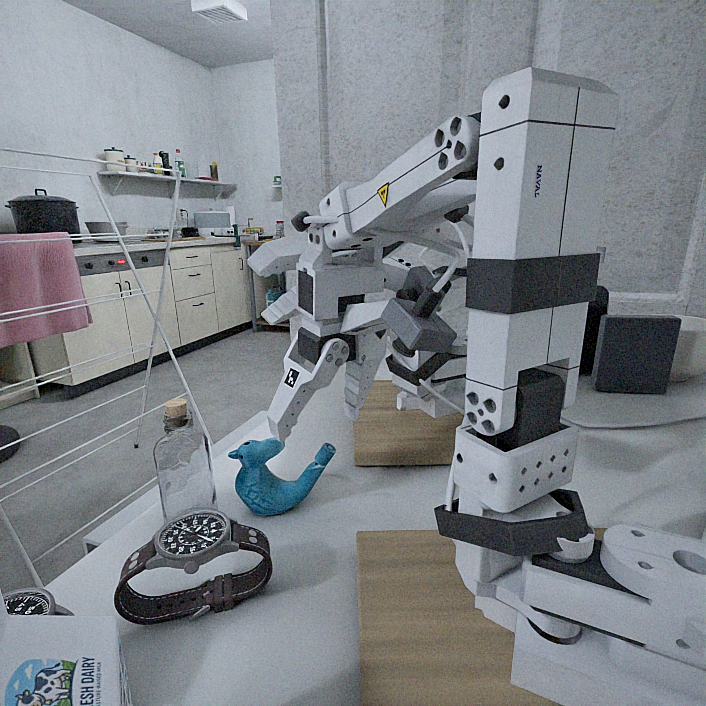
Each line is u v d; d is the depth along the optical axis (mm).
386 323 284
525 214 167
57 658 148
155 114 3840
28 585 1399
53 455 2147
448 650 228
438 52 833
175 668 242
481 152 176
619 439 472
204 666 242
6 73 2806
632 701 189
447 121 188
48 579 1419
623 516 355
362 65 890
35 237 1547
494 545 207
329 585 291
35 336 1553
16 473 2005
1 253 1453
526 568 199
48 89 3034
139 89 3675
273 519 355
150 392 2889
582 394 588
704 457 438
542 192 169
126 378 3148
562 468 218
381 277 331
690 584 174
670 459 434
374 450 419
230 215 4605
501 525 202
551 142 165
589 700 197
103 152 3430
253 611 274
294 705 223
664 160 751
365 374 366
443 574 274
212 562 313
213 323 3869
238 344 3941
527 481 202
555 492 234
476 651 227
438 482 400
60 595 290
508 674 216
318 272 302
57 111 3097
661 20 707
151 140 3825
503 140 166
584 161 177
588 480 401
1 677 136
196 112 4273
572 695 200
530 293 178
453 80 841
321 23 900
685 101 721
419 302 272
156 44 3793
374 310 299
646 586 179
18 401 2761
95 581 299
